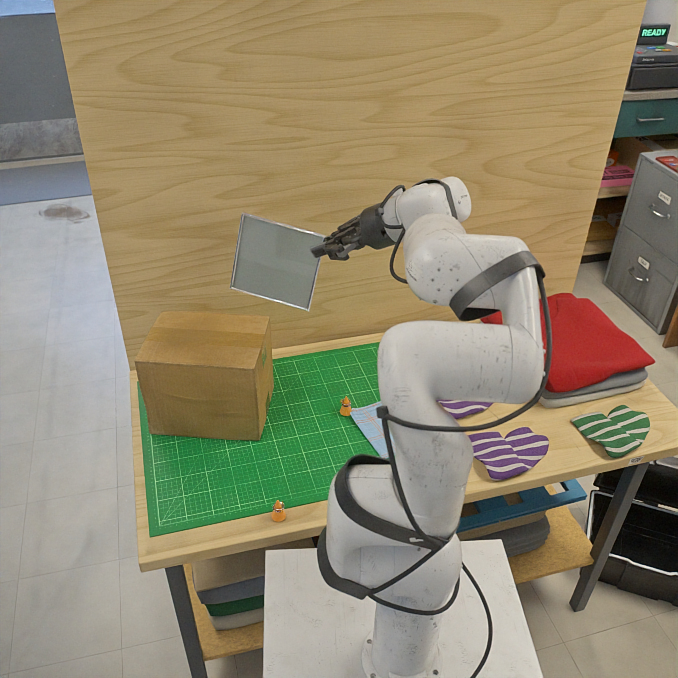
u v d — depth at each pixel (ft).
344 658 3.367
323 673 3.302
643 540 7.108
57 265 11.539
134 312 4.991
